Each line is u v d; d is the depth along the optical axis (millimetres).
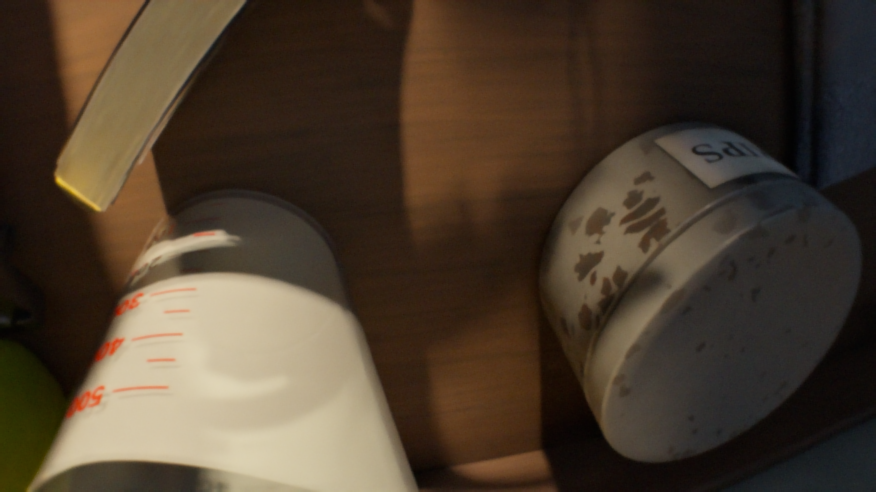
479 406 264
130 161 102
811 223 142
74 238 173
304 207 187
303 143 174
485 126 183
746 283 150
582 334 181
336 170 182
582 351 182
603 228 179
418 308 222
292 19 151
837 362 327
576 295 186
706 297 148
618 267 167
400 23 159
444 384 250
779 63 188
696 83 188
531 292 228
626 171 184
